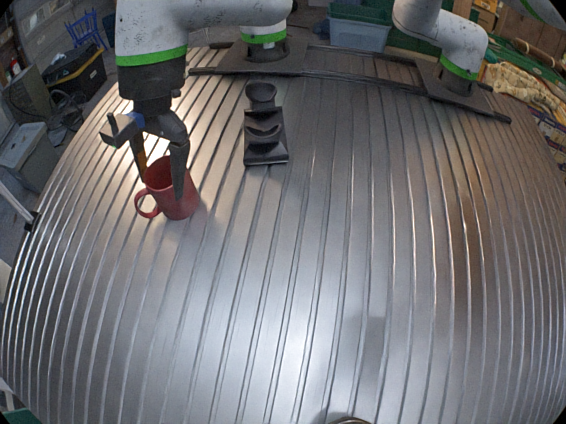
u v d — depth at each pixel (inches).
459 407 12.78
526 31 50.59
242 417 13.79
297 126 26.31
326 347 16.04
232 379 15.12
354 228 20.15
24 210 19.64
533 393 10.98
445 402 13.04
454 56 24.32
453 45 22.91
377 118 26.15
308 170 23.53
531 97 44.22
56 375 13.84
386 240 19.55
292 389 14.73
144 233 20.57
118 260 19.54
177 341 16.78
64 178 24.25
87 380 14.19
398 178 22.31
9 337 14.65
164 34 10.56
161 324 16.92
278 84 29.39
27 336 15.16
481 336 15.10
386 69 32.23
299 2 132.94
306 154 23.81
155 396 14.23
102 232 20.64
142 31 9.88
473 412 12.29
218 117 26.82
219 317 17.23
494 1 63.72
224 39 104.46
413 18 20.79
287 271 18.73
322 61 32.34
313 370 15.32
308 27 108.53
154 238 20.25
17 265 18.88
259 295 17.95
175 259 19.63
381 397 14.03
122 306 17.76
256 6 10.67
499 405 11.66
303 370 15.76
